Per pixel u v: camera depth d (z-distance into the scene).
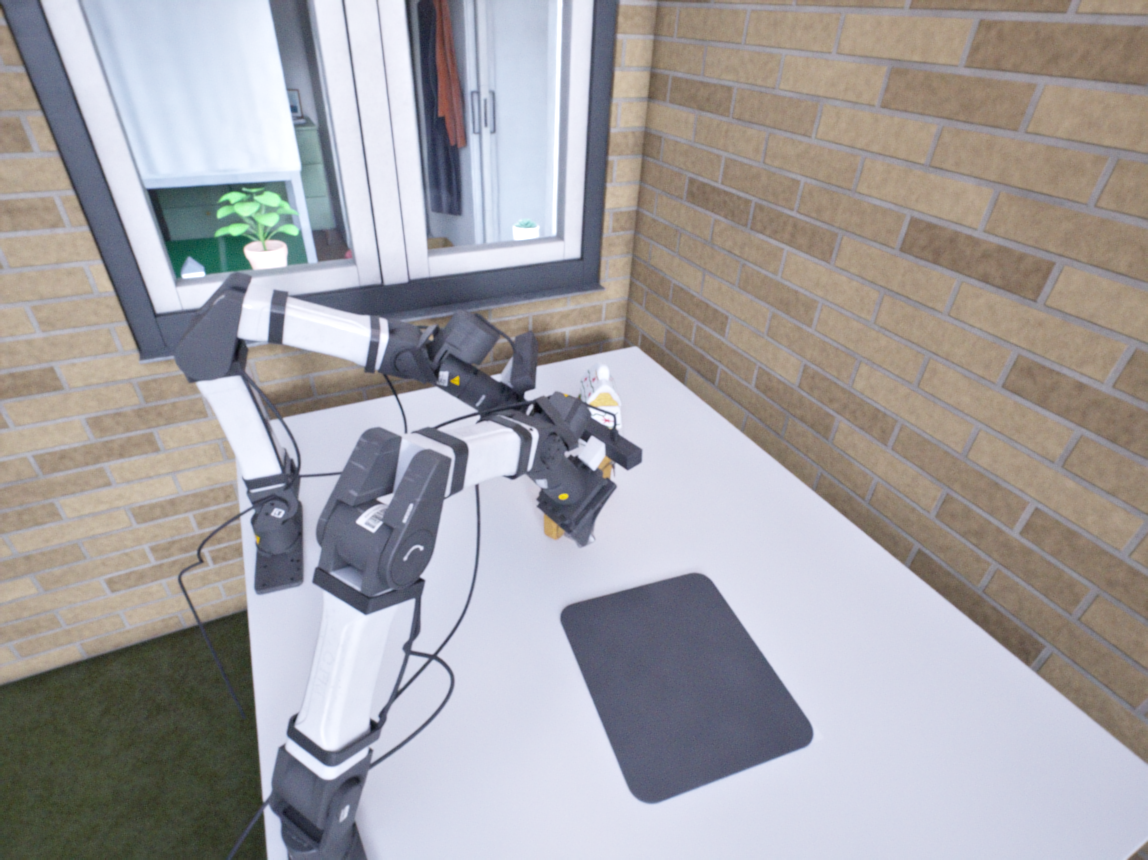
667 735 0.777
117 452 1.426
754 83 1.225
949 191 0.931
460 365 0.909
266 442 0.884
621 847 0.674
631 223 1.718
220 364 0.780
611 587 0.976
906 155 0.979
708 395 1.594
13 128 1.064
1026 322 0.875
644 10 1.430
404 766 0.737
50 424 1.333
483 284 1.631
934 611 0.960
